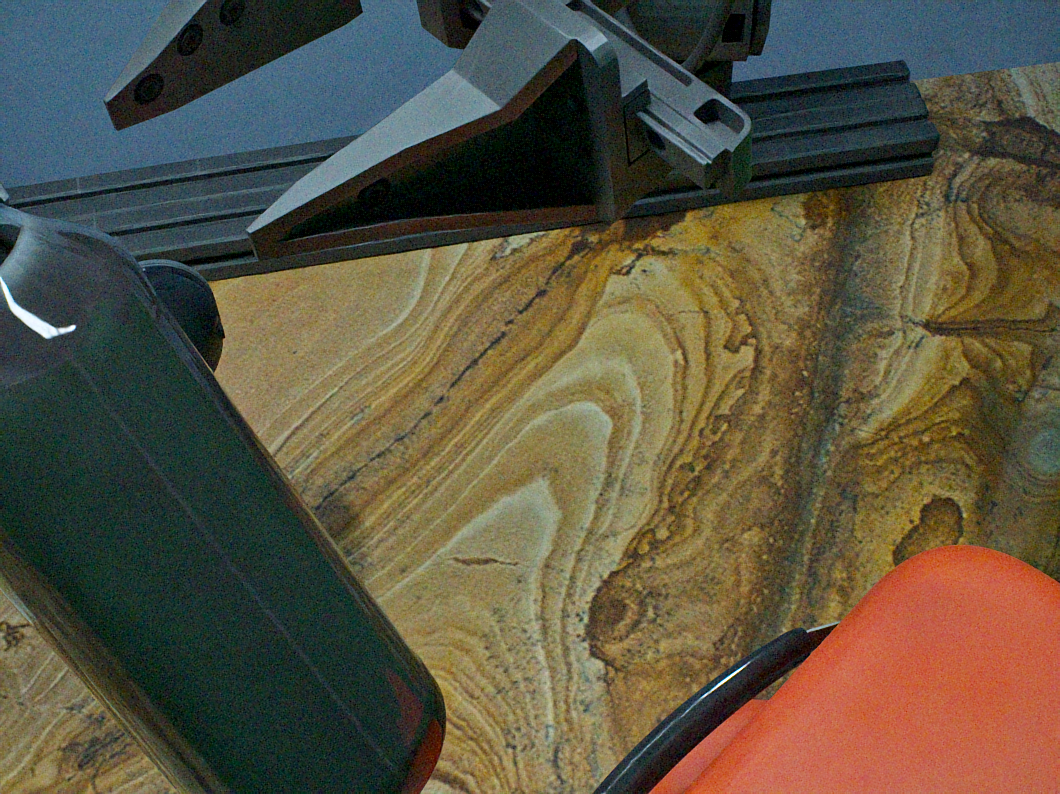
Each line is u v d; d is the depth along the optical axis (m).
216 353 0.719
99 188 0.965
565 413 0.912
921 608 0.562
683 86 0.425
